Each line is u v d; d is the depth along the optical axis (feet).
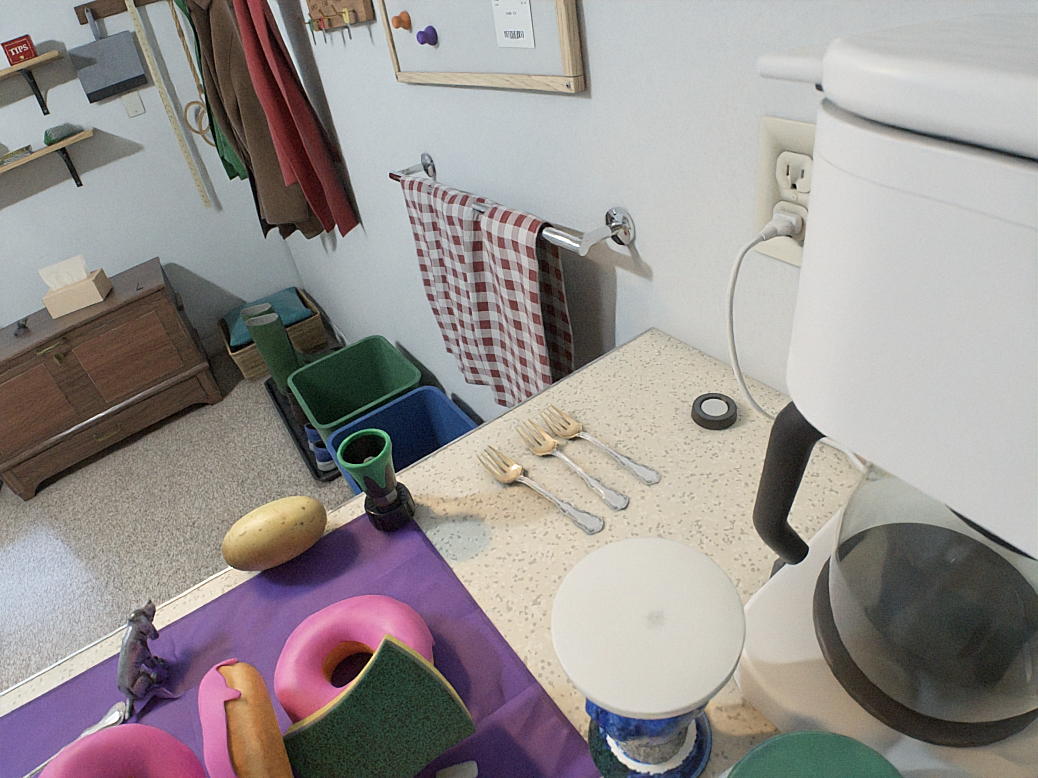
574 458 1.608
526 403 1.837
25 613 4.961
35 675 1.220
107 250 7.160
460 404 4.617
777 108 1.270
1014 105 0.295
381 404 4.524
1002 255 0.345
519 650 1.172
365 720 0.901
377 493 1.414
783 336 1.587
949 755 0.735
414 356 5.147
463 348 3.004
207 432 7.054
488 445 1.639
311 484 5.996
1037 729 0.723
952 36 0.428
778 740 0.592
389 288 4.822
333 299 7.338
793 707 0.866
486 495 1.547
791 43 1.155
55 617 4.895
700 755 0.917
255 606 1.346
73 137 5.844
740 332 1.726
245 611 1.337
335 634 1.132
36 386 6.019
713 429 1.605
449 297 2.991
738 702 1.004
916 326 0.429
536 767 0.969
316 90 4.092
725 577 0.697
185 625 1.319
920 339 0.431
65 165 6.398
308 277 8.316
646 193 1.790
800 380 0.590
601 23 1.588
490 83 2.113
